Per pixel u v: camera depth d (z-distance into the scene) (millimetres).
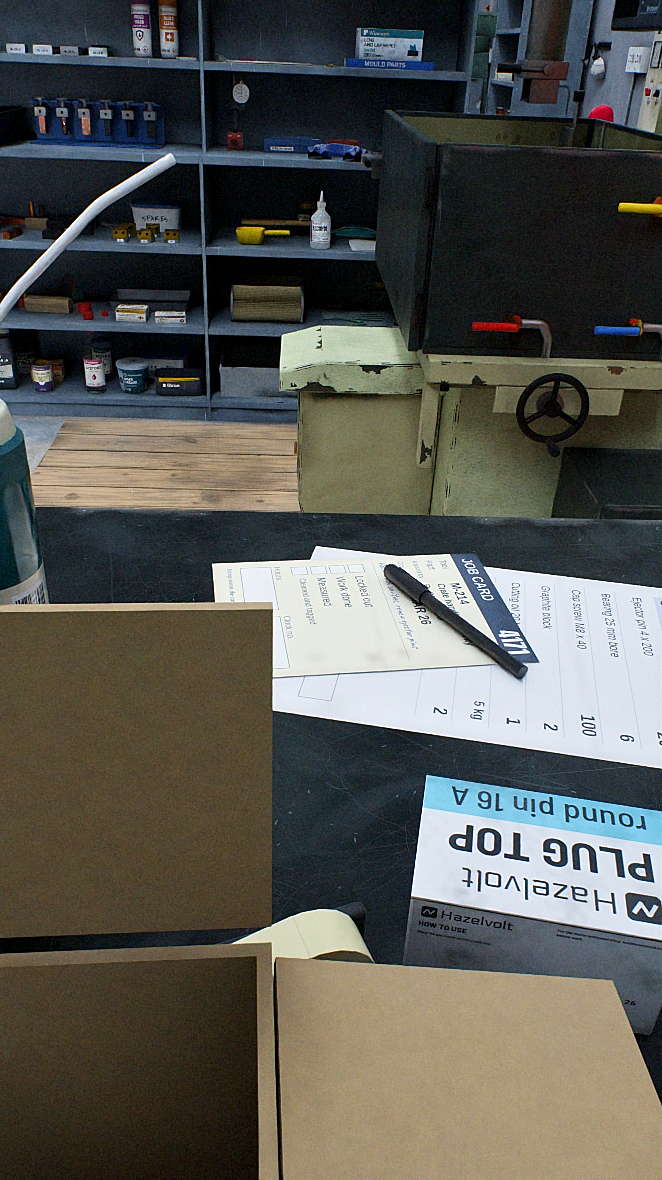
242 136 3179
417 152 1686
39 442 3213
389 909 418
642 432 2052
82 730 200
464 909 349
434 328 1755
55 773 205
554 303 1736
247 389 3448
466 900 350
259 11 3109
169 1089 260
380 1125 199
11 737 200
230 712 201
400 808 473
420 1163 194
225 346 3631
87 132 3120
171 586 656
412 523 758
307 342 2248
